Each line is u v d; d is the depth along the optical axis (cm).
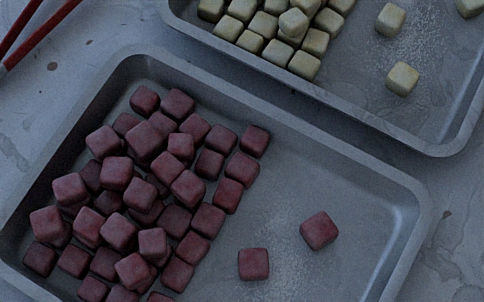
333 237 62.1
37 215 59.9
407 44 73.0
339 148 63.9
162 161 62.1
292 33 69.0
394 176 62.8
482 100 66.1
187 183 61.7
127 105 69.7
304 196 66.0
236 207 64.1
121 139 65.7
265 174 66.9
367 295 61.8
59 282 62.4
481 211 65.8
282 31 70.9
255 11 73.1
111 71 66.9
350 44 72.9
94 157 67.4
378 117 65.2
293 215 65.3
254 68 67.5
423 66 71.9
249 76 71.4
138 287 60.0
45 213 59.9
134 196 60.8
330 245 64.1
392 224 64.9
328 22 71.2
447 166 67.6
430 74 71.6
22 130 68.7
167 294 62.1
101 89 66.3
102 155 63.1
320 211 62.9
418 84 71.0
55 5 74.8
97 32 73.4
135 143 63.1
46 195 64.8
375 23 72.4
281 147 67.6
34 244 61.5
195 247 61.6
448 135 67.4
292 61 69.2
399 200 64.3
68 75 71.2
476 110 65.7
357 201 65.9
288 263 63.4
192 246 61.6
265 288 62.4
